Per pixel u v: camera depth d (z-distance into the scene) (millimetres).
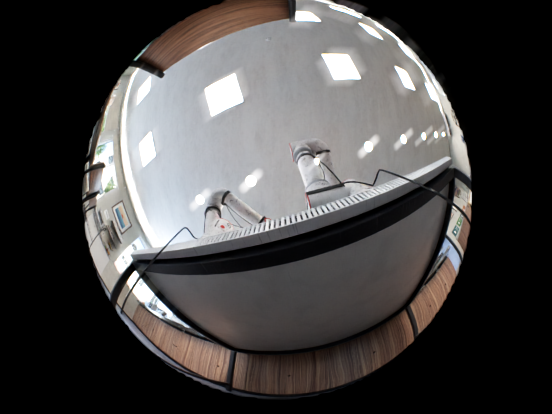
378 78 1565
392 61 1238
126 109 1602
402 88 1510
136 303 1199
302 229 302
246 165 2211
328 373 395
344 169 2190
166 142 2066
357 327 601
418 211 314
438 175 254
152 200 2454
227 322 530
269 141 2091
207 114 1943
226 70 1685
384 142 1993
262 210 2443
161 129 1974
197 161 2193
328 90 1790
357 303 458
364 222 275
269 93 1848
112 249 1206
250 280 394
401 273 412
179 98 1801
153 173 2256
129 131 1879
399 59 1084
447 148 1666
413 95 1486
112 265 987
